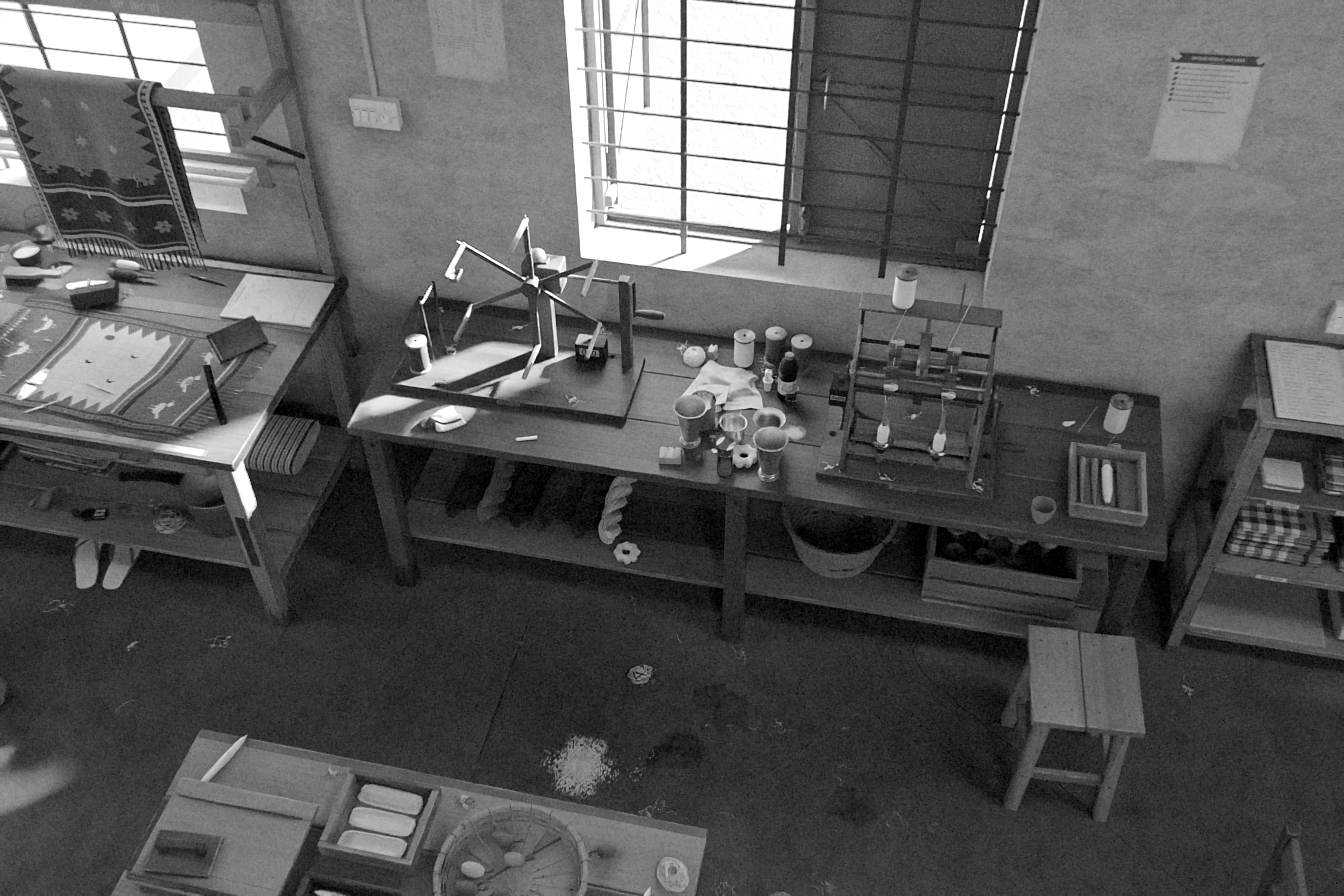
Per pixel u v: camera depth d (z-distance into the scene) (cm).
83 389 393.8
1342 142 328.9
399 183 403.9
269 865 294.6
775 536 429.3
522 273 382.6
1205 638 423.4
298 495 443.8
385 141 394.0
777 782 390.1
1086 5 319.3
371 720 407.1
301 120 390.1
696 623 430.7
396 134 391.3
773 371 401.6
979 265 398.1
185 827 301.3
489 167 392.2
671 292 410.0
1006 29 335.2
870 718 404.8
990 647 422.3
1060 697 355.6
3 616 437.1
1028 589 395.4
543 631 429.4
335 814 302.0
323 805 308.7
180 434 380.1
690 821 381.8
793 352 397.8
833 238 407.7
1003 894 365.1
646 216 401.4
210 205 430.1
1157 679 412.9
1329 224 345.1
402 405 395.7
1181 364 386.3
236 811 303.9
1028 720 403.4
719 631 428.3
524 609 435.7
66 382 396.1
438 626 431.5
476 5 355.6
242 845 298.0
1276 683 411.2
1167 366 387.9
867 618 431.0
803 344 395.1
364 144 396.5
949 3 350.1
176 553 427.9
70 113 370.8
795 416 389.9
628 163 431.3
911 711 406.3
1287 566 389.1
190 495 430.5
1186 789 386.4
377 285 435.6
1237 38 316.7
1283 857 284.0
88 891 369.9
